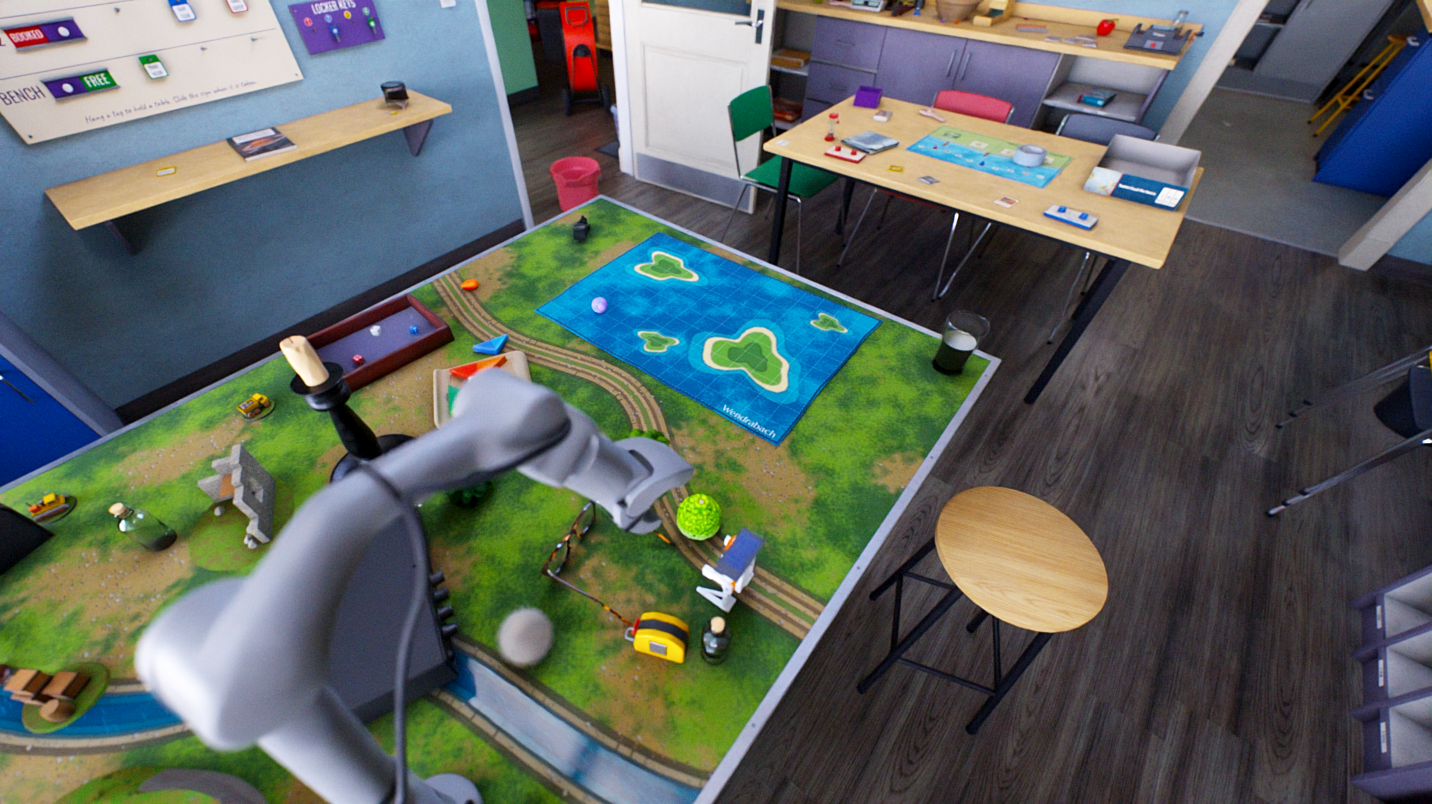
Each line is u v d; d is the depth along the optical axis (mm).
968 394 1078
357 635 687
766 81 2907
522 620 712
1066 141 2337
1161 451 2107
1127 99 3077
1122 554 1807
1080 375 2406
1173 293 2827
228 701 272
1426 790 1256
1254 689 1520
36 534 853
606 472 550
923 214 3439
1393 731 1359
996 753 1419
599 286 1345
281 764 655
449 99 2605
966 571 1073
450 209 2876
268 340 2493
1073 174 2110
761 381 1105
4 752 666
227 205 2147
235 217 2185
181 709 278
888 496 913
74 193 1737
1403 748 1334
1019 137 2372
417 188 2690
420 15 2346
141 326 2120
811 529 871
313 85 2176
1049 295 2824
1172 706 1492
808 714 1486
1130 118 2890
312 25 2070
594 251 1464
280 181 2243
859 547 848
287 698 299
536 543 858
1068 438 2156
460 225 2965
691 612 779
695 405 1064
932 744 1435
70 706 689
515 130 4496
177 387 2306
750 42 2819
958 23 3195
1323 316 2682
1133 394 2321
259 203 2224
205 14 1839
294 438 1014
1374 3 4266
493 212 3085
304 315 2565
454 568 830
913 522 1899
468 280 1333
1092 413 2248
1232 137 4259
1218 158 3988
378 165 2502
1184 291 2838
